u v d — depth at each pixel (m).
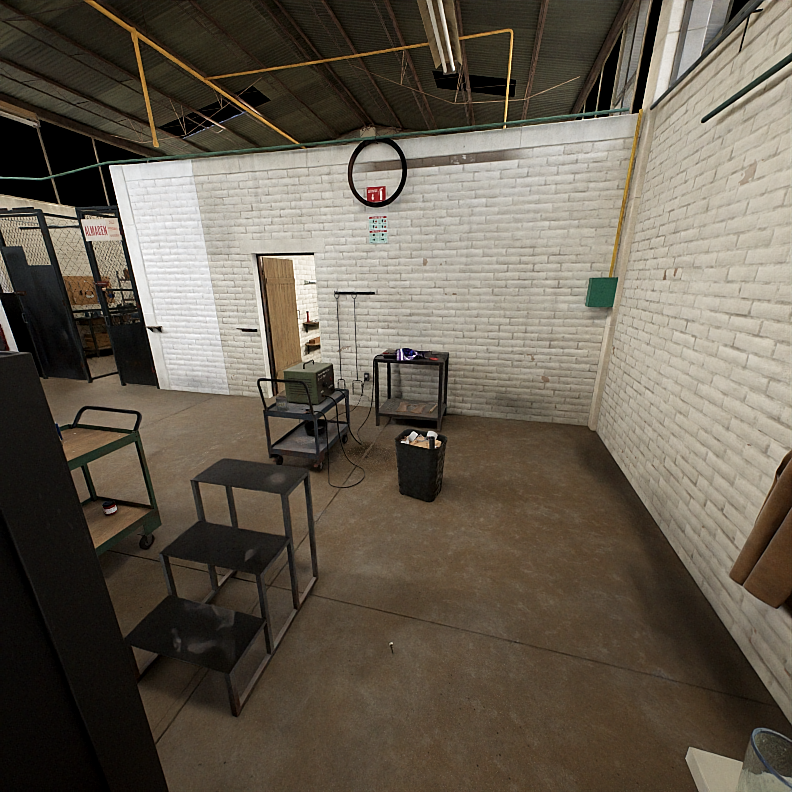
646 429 2.955
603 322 4.035
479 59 6.468
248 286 5.010
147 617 1.696
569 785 1.329
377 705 1.565
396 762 1.387
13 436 0.287
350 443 3.991
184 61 6.911
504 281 4.163
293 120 9.780
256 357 5.326
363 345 4.841
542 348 4.284
